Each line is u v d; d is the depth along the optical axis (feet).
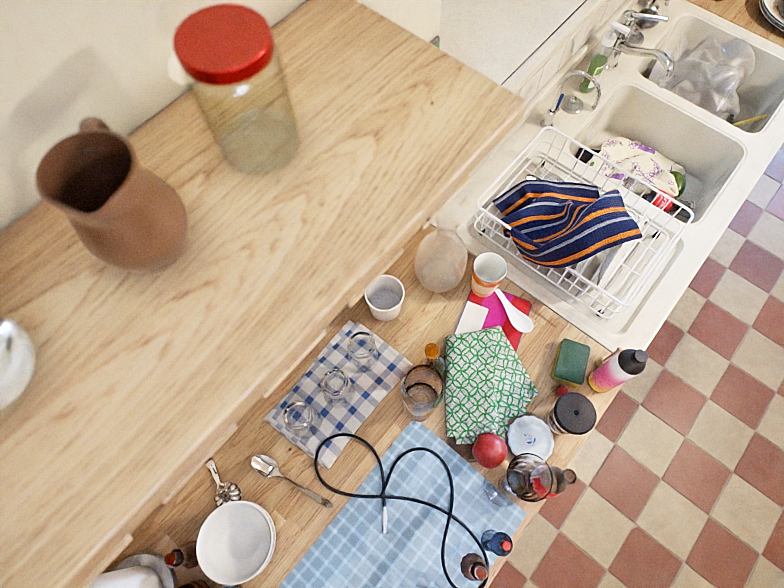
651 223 4.178
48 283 1.303
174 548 3.241
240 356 1.227
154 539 3.261
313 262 1.329
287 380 3.679
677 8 5.260
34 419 1.165
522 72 3.813
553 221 3.886
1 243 1.350
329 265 1.326
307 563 3.206
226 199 1.407
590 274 4.086
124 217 1.081
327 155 1.468
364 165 1.454
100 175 1.204
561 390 3.579
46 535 1.069
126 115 1.463
